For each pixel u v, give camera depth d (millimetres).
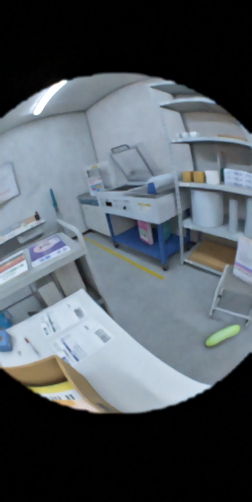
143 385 315
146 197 1462
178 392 249
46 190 2635
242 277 922
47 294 794
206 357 810
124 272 1977
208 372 668
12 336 528
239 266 932
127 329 1261
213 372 640
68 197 2918
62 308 674
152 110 1528
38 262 746
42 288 770
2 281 635
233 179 1004
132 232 2486
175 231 2315
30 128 2018
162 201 1442
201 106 893
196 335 1027
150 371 359
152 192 1421
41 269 675
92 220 2922
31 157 2273
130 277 1871
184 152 1592
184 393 233
